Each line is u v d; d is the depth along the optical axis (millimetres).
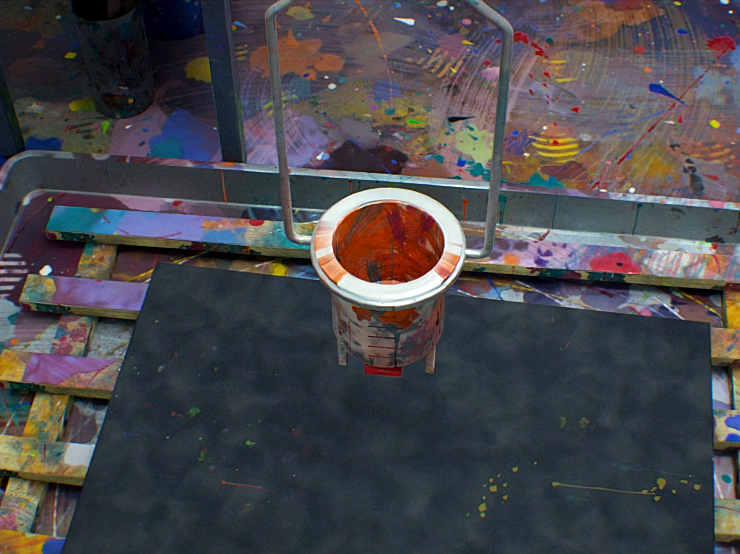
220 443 1334
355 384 1385
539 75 1831
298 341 1426
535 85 1816
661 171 1695
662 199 1563
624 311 1526
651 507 1274
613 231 1607
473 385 1383
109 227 1574
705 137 1741
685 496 1282
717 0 1961
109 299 1494
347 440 1336
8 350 1442
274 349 1419
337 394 1376
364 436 1339
